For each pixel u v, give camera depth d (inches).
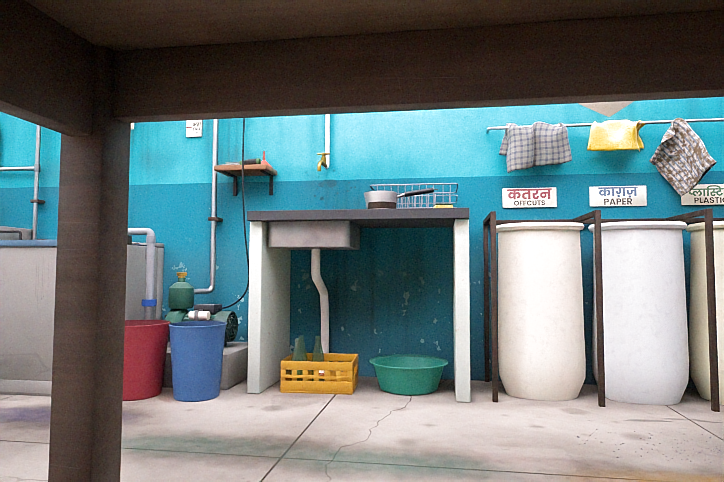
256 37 18.09
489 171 95.62
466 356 78.31
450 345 94.90
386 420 68.69
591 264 91.93
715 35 15.99
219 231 103.08
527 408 74.90
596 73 16.47
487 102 17.14
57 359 18.29
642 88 16.23
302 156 101.33
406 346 96.11
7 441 59.83
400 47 17.50
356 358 88.62
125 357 77.94
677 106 91.24
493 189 95.31
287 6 15.95
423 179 97.40
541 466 52.76
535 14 16.40
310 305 99.37
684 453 56.66
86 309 18.22
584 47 16.57
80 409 18.04
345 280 98.60
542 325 79.49
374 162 99.05
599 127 89.20
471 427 65.76
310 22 16.98
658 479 49.58
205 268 103.09
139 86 18.92
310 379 92.06
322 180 100.42
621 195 91.53
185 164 105.04
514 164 90.78
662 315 77.08
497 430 64.57
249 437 61.55
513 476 50.18
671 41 16.18
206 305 92.93
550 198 93.37
